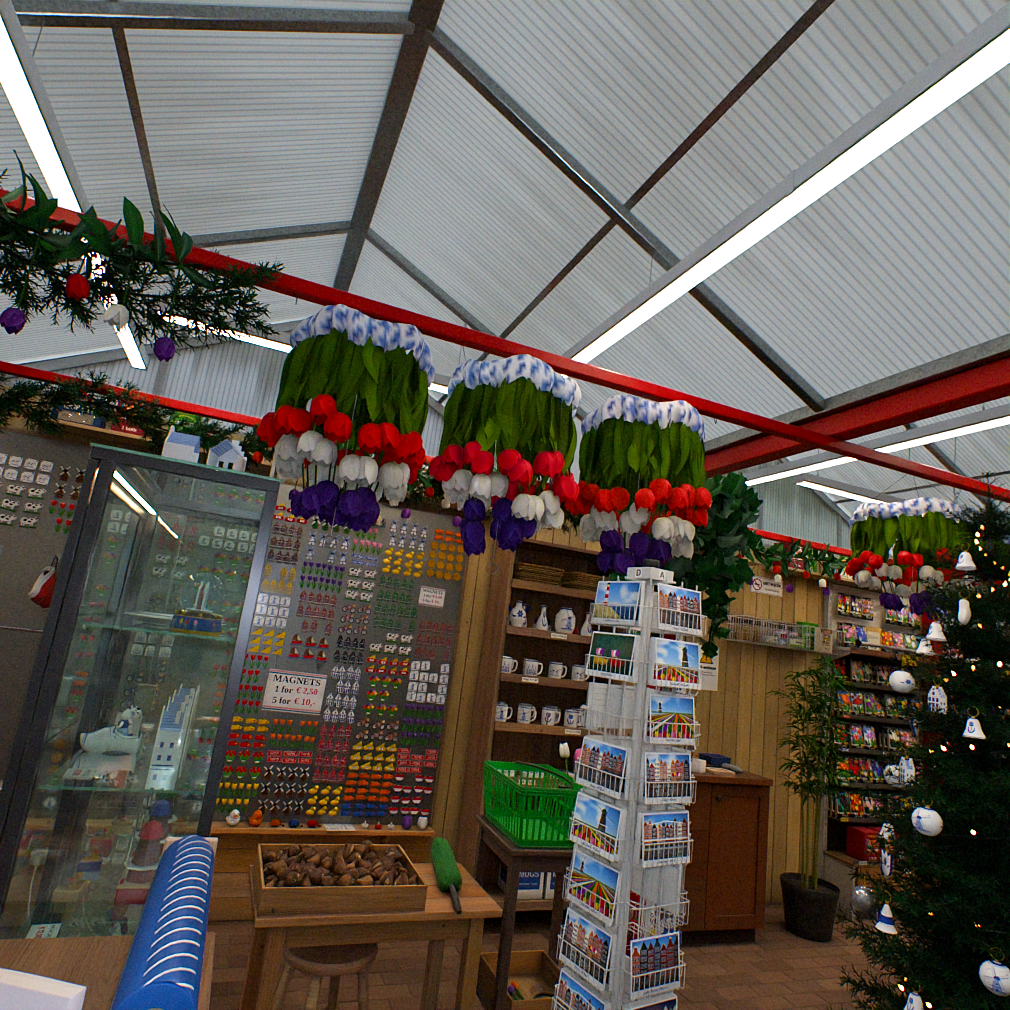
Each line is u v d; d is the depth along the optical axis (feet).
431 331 5.772
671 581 5.136
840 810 14.860
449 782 12.147
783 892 13.160
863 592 16.610
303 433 4.886
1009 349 5.617
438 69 6.656
